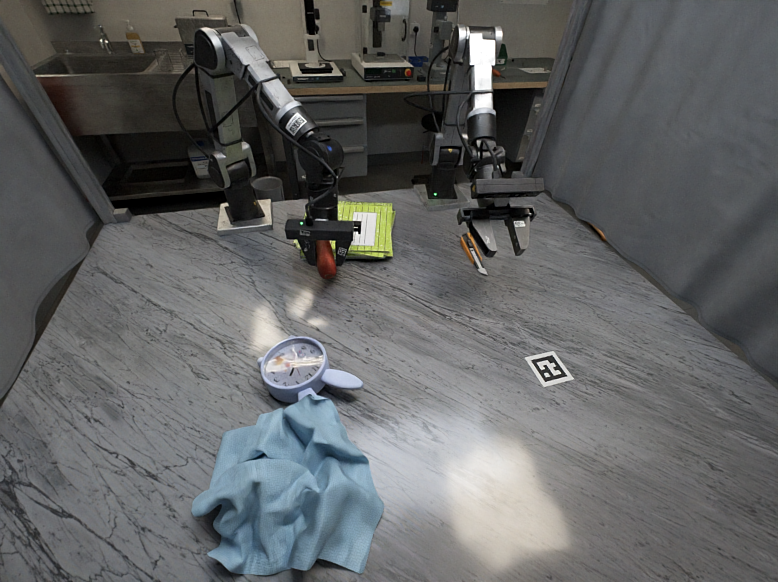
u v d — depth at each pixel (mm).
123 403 549
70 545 417
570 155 1006
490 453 517
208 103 705
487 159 687
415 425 544
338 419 515
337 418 515
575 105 967
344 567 413
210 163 798
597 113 904
